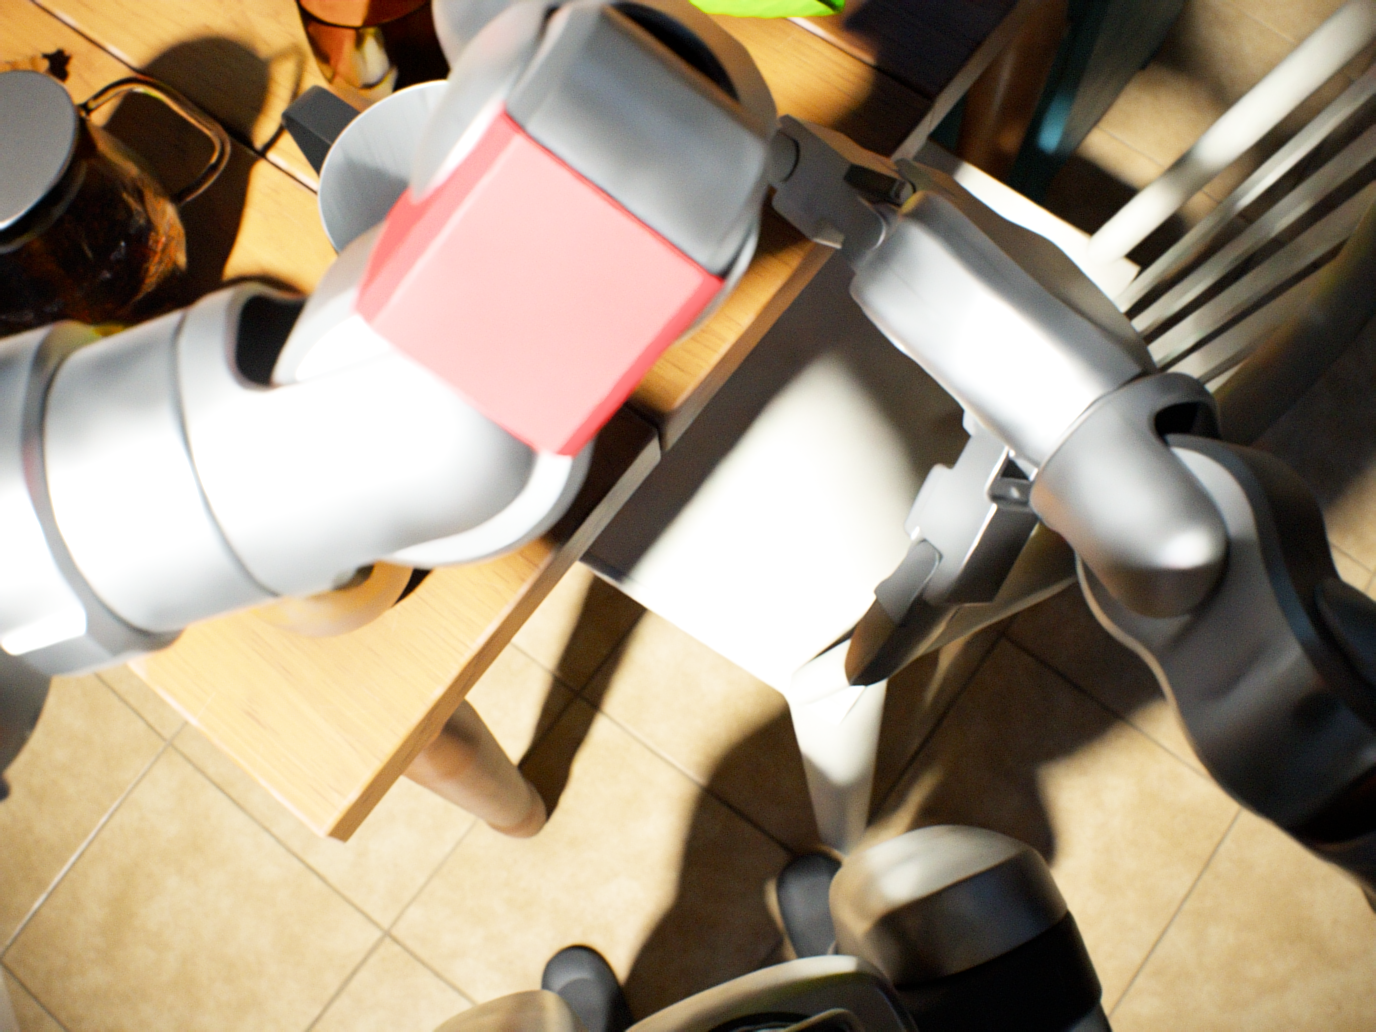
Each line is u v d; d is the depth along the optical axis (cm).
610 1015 116.7
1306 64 67.3
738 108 22.2
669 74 21.1
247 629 53.2
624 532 90.7
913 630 40.0
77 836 125.7
